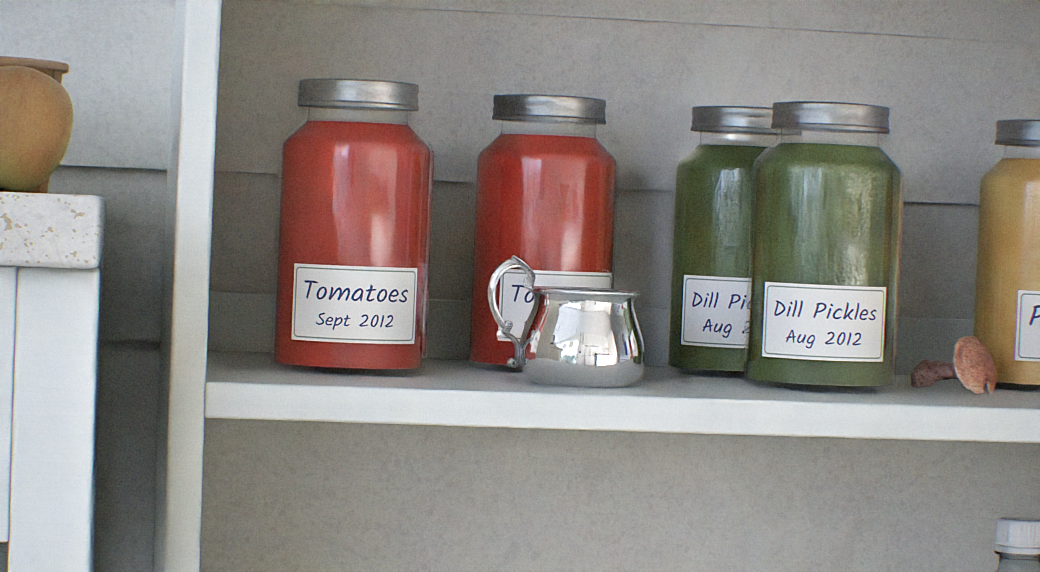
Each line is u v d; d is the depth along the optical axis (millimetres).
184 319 1563
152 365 1897
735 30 1946
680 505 1946
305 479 1910
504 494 1929
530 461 1932
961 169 1966
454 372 1762
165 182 1895
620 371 1659
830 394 1694
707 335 1825
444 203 1921
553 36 1928
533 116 1784
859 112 1710
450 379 1686
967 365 1757
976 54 1970
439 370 1777
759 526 1953
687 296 1835
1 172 1528
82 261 1337
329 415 1576
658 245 1941
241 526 1910
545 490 1933
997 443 1979
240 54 1897
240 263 1901
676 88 1939
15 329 1365
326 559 1917
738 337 1820
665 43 1939
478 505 1926
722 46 1944
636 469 1942
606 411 1598
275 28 1901
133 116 1886
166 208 1870
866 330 1705
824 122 1708
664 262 1942
